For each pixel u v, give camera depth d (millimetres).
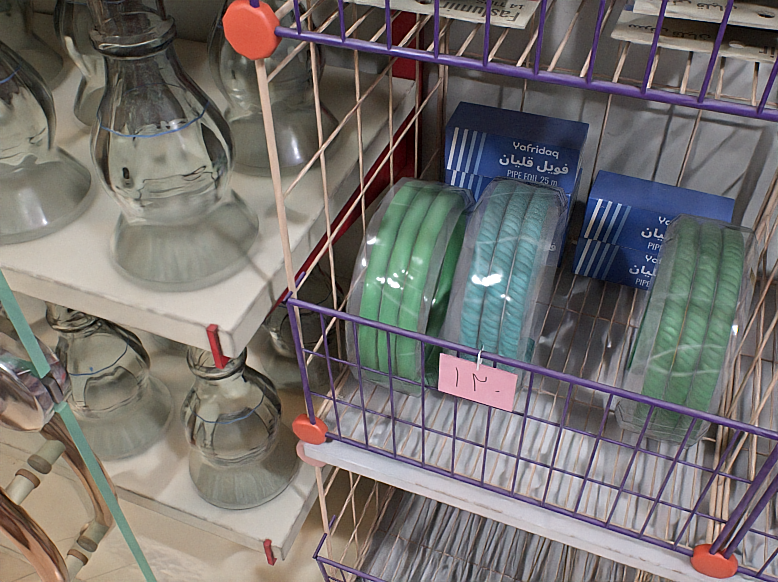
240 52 432
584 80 370
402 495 1065
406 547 1009
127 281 603
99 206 674
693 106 358
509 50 789
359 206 791
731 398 709
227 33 427
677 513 639
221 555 1177
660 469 670
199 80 834
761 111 347
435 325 750
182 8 908
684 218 624
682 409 479
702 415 475
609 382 741
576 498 651
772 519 634
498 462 678
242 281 601
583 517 618
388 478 674
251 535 800
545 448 687
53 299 623
